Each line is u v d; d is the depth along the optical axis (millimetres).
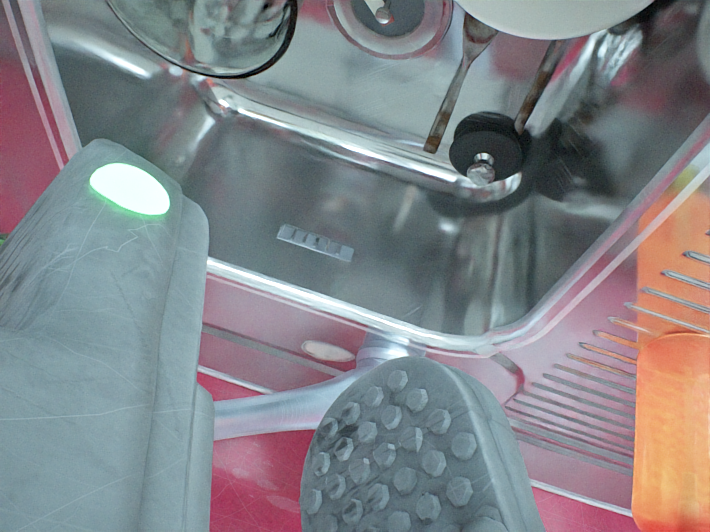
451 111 441
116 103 391
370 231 466
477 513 59
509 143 444
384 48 423
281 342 500
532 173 448
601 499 570
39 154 373
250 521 531
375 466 72
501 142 444
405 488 66
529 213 436
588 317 354
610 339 362
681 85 264
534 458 531
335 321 441
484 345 414
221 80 487
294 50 448
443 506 63
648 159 279
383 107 467
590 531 569
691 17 267
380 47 423
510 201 468
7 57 307
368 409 78
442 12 388
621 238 293
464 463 63
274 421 330
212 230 448
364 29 416
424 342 431
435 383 72
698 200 260
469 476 62
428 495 64
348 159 493
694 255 286
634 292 323
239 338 515
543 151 432
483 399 70
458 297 443
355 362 490
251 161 483
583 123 376
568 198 369
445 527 61
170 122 461
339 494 74
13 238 51
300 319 455
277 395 345
